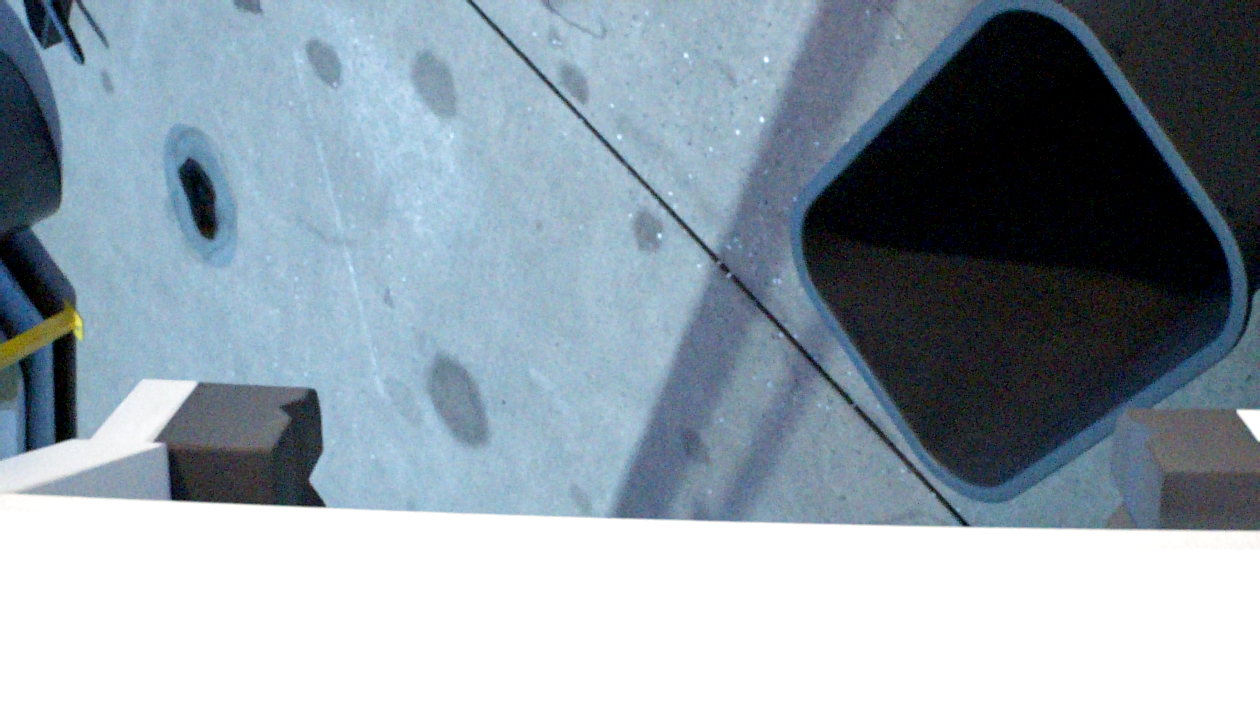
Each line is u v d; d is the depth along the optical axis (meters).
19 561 0.093
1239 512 0.135
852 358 1.419
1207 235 1.560
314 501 0.154
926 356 1.432
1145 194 1.568
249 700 0.081
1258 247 1.144
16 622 0.086
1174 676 0.084
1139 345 1.445
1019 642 0.087
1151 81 1.144
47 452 0.132
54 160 3.495
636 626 0.088
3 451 4.085
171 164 3.110
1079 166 1.552
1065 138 1.555
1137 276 1.529
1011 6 1.156
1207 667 0.084
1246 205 1.140
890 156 1.394
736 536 0.099
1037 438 1.398
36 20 3.231
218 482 0.137
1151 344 1.391
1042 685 0.083
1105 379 1.423
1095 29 1.120
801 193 1.381
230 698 0.081
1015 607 0.090
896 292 1.443
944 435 1.412
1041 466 1.315
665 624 0.088
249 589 0.091
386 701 0.081
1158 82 1.148
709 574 0.094
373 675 0.083
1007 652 0.086
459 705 0.081
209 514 0.100
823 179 1.357
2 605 0.088
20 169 3.447
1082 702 0.081
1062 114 1.553
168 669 0.083
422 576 0.093
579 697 0.082
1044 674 0.084
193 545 0.095
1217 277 1.432
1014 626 0.088
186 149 3.041
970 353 1.447
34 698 0.080
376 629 0.087
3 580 0.091
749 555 0.096
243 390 0.148
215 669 0.083
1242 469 0.134
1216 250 1.538
